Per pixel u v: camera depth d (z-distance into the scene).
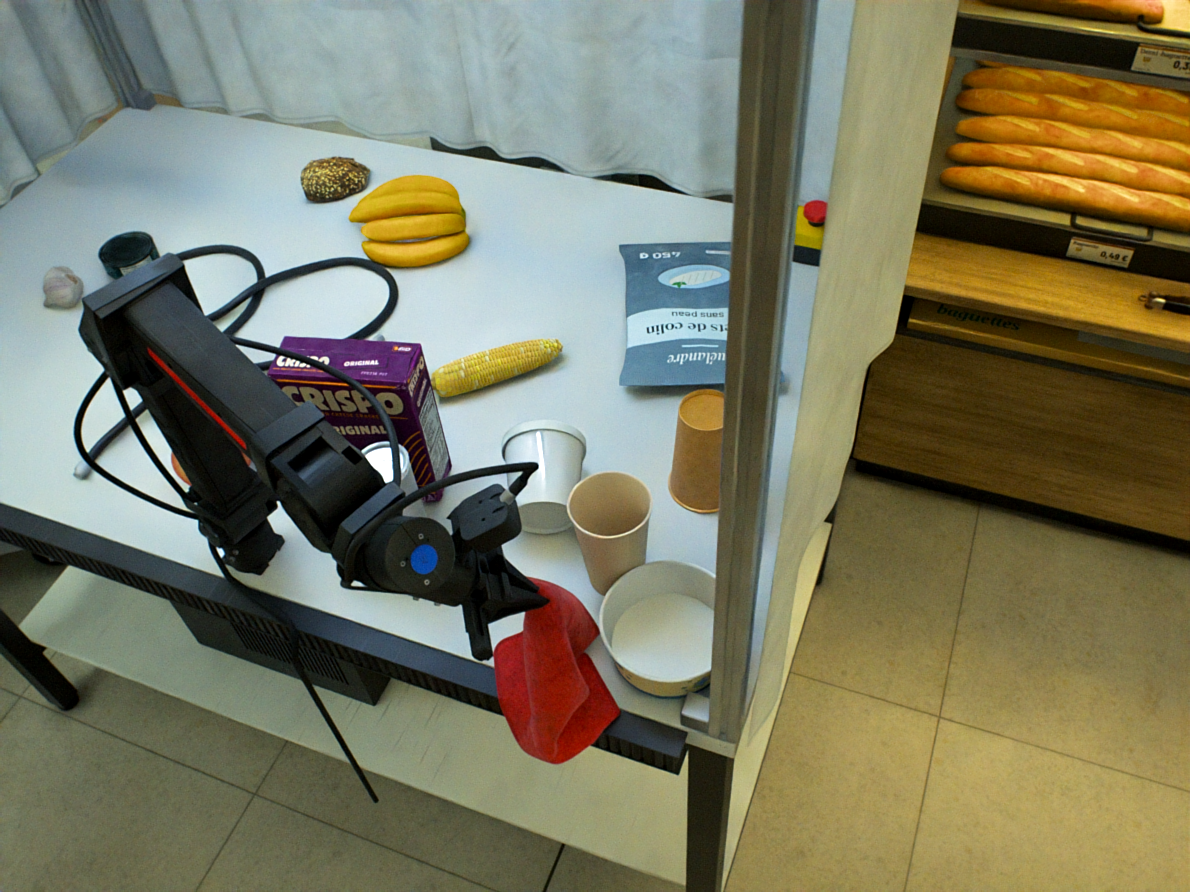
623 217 1.601
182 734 2.046
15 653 1.911
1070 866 1.789
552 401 1.348
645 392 1.350
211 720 2.064
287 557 1.203
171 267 0.866
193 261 1.587
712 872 1.359
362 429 1.157
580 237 1.574
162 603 1.976
